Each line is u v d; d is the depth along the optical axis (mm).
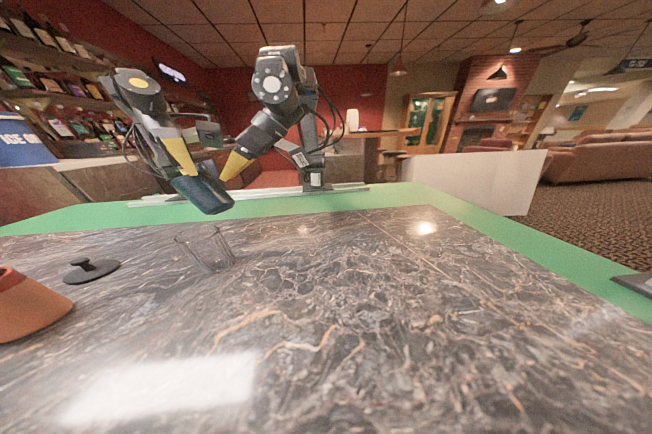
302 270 349
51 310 264
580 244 1556
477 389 179
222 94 4396
